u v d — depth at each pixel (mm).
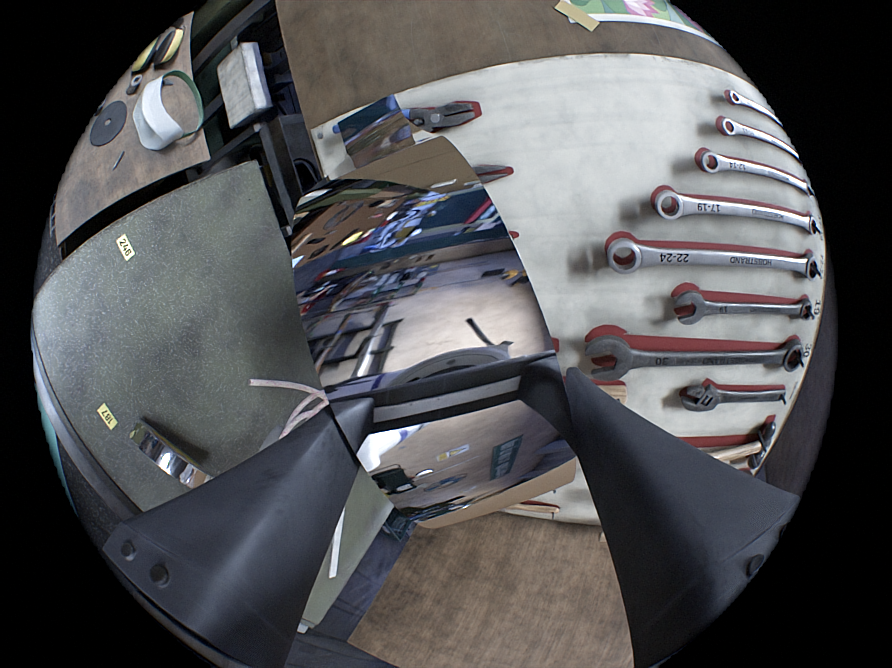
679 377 376
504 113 303
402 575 663
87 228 451
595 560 574
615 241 310
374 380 72
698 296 293
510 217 369
